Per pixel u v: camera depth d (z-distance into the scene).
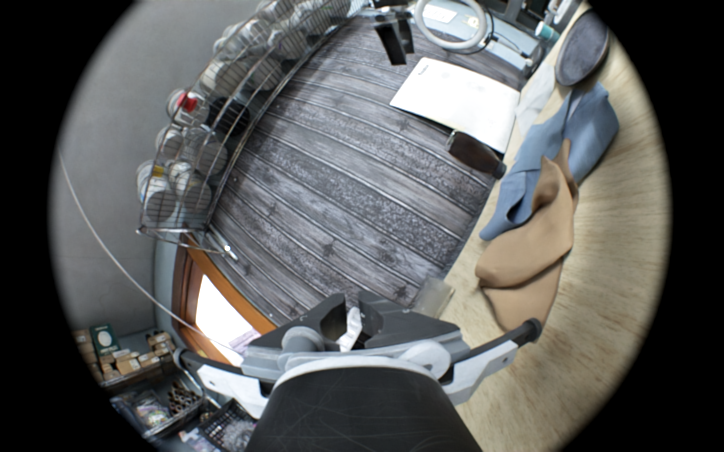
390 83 0.589
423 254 0.538
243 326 1.317
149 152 0.619
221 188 0.693
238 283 0.665
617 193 0.055
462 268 0.375
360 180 0.589
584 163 0.100
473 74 0.487
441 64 0.533
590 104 0.088
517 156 0.330
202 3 0.287
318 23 0.565
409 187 0.559
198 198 0.619
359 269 0.571
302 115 0.647
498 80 0.501
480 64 0.519
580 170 0.108
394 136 0.574
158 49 0.297
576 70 0.099
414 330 0.074
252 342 0.064
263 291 0.638
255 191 0.665
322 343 0.062
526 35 0.451
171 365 0.633
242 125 0.649
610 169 0.066
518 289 0.166
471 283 0.298
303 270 0.608
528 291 0.147
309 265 0.604
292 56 0.616
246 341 1.182
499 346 0.052
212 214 0.717
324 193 0.609
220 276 0.674
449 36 0.549
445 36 0.553
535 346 0.091
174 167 0.603
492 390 0.097
